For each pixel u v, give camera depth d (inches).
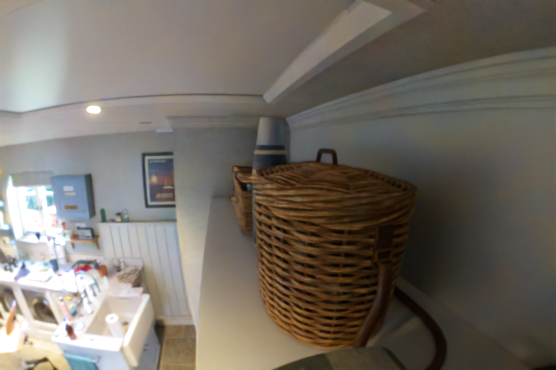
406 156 20.36
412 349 11.59
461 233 14.54
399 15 7.41
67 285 61.81
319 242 11.07
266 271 14.74
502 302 10.43
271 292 15.31
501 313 10.30
